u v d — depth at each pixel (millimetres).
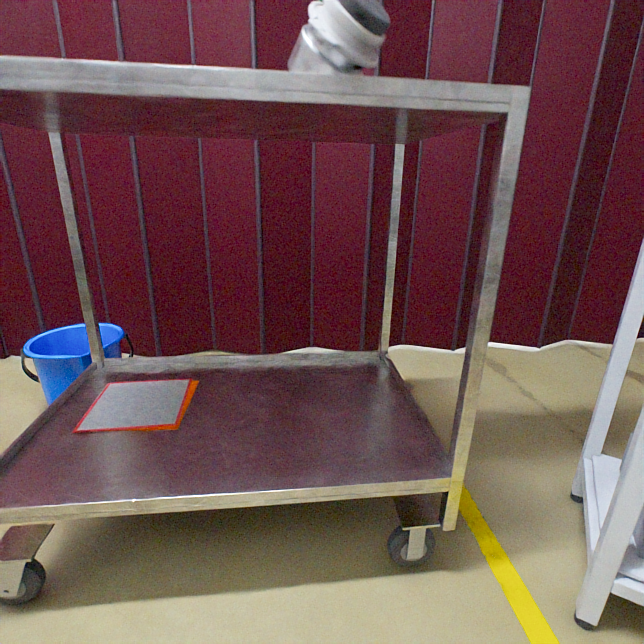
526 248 1744
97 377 1041
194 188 1520
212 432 832
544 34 1490
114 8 1238
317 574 785
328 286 1701
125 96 455
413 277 1756
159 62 1342
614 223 1763
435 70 1483
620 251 1791
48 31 1302
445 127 651
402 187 1597
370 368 1132
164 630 681
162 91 446
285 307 1688
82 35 1299
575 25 1457
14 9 1246
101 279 1597
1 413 1279
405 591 756
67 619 693
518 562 819
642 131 1632
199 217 1561
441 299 1753
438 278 1728
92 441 793
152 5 1286
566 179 1620
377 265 1655
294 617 707
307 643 667
